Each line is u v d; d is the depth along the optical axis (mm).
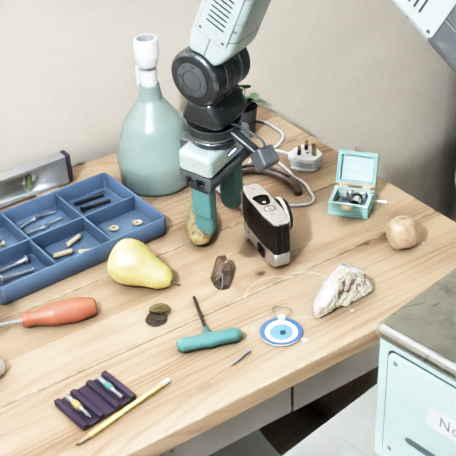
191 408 1194
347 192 1560
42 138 1677
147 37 1537
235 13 1059
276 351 1276
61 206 1574
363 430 1100
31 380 1248
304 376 1263
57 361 1277
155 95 1558
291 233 1505
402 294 1366
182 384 1230
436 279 1391
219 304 1364
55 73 1636
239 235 1506
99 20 1640
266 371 1244
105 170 1692
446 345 849
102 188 1633
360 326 1311
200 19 1096
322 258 1446
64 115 1682
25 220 1561
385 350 889
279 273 1419
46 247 1495
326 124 2056
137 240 1394
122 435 1160
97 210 1531
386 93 2120
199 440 1281
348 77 2033
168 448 1171
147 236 1492
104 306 1371
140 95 1563
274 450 1891
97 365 1268
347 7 1946
